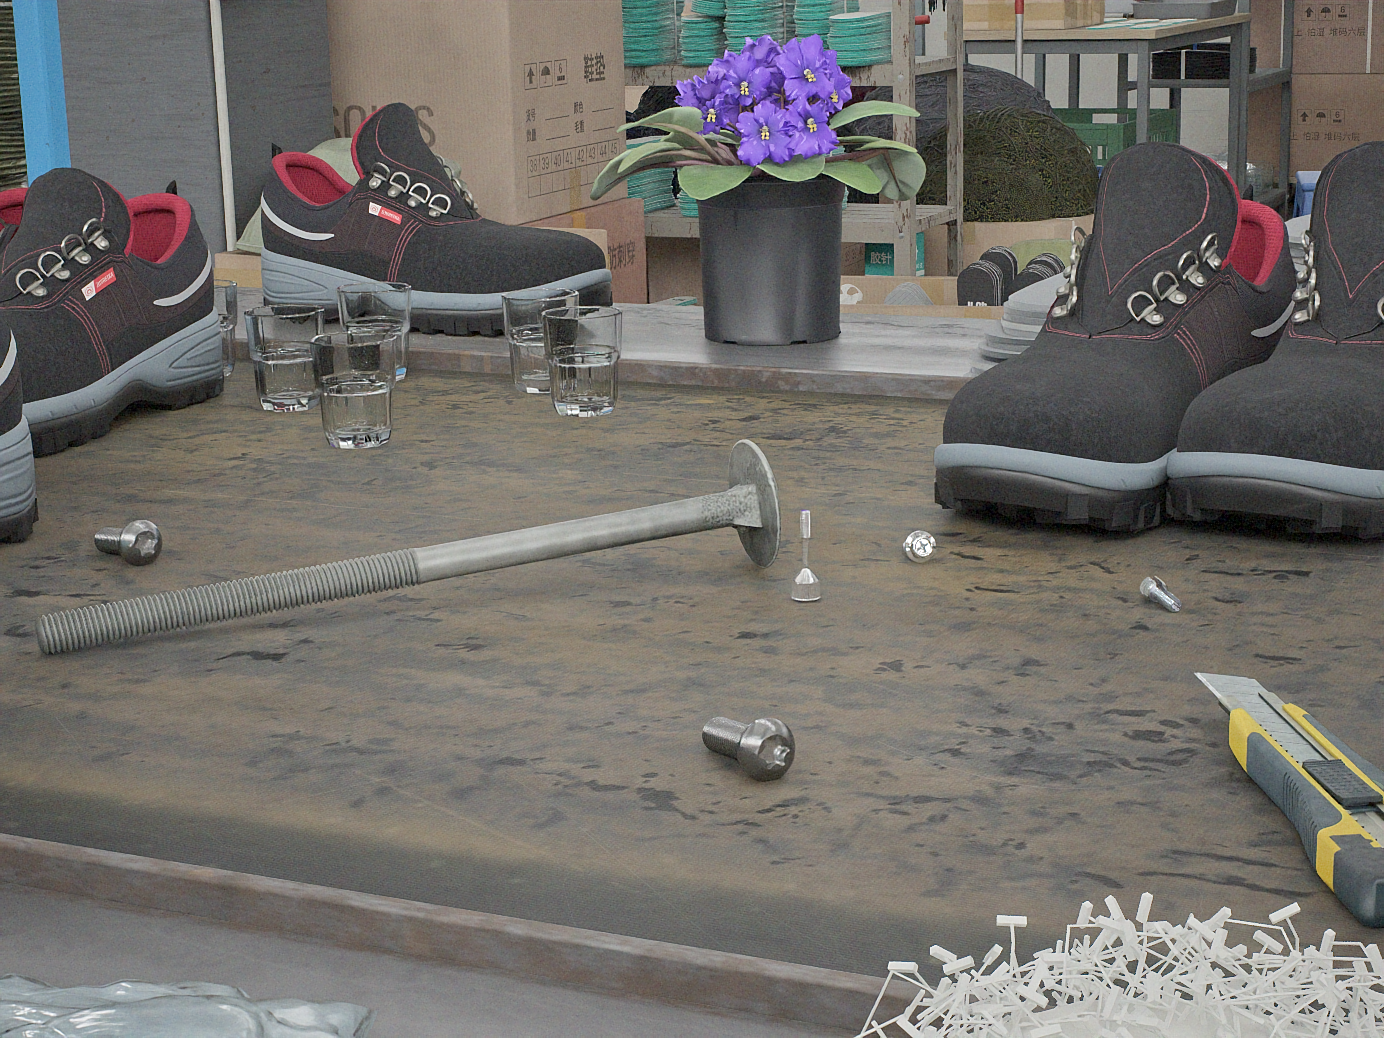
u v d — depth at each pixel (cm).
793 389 148.0
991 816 75.6
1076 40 663.9
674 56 513.6
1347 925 66.7
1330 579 101.9
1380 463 105.2
